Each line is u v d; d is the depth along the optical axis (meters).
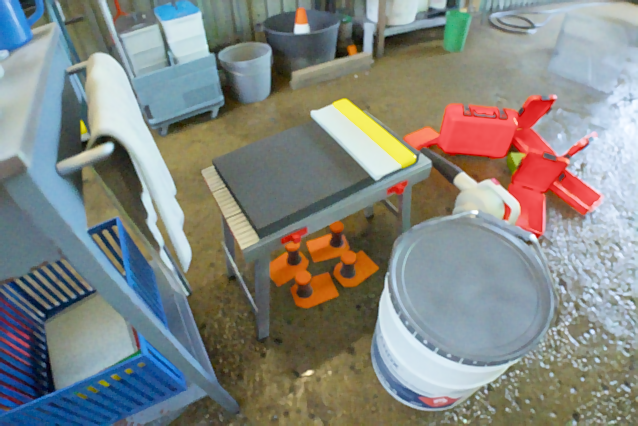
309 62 1.985
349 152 0.786
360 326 0.991
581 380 0.818
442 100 1.858
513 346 0.535
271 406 0.843
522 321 0.566
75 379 0.606
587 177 1.386
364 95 1.914
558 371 0.845
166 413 0.648
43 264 0.299
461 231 0.716
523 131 1.590
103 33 1.687
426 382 0.666
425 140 1.524
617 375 0.809
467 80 2.028
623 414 0.735
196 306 1.055
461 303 0.601
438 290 0.623
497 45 2.454
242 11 1.950
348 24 2.145
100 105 0.364
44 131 0.307
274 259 1.170
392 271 0.647
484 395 0.826
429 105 1.823
